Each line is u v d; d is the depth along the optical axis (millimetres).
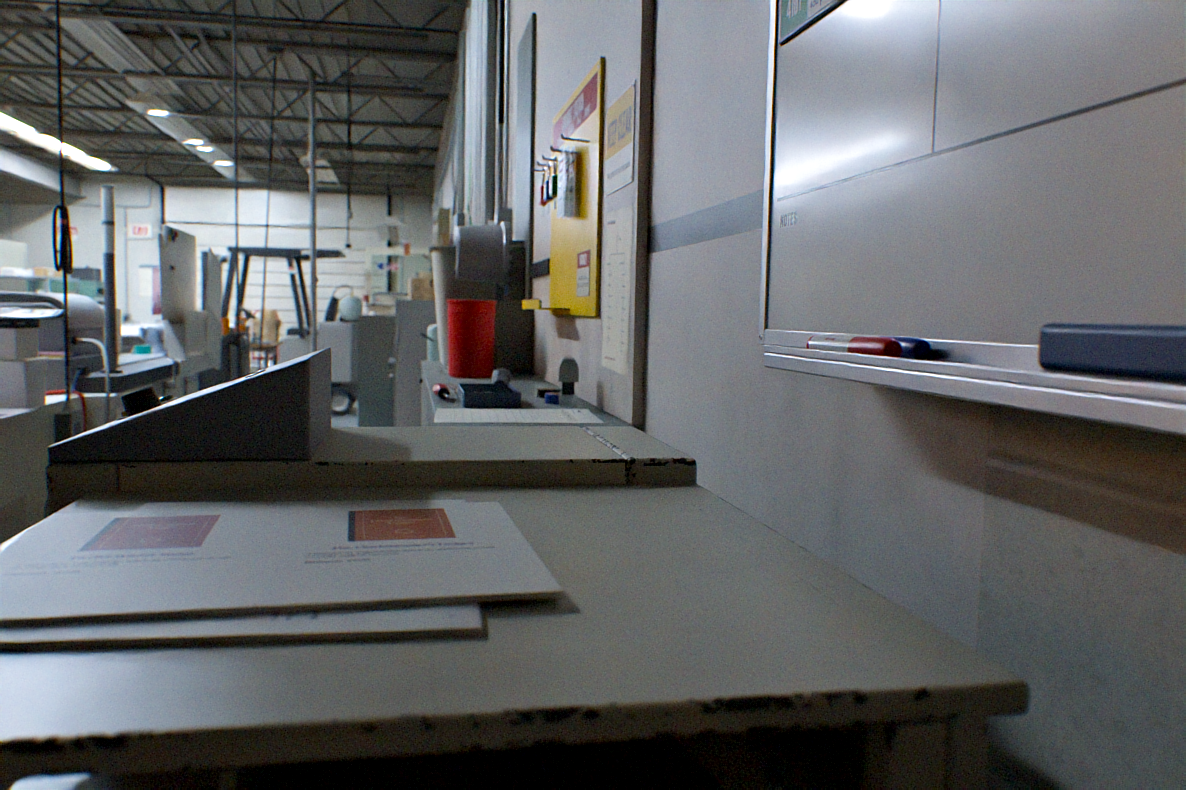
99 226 13155
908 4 709
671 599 468
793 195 919
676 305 1367
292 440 737
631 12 1562
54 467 704
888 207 738
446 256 3013
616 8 1675
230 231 13445
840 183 819
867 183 771
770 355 786
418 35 5943
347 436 885
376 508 632
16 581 452
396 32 5918
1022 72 577
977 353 617
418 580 467
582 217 1942
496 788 461
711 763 473
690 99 1303
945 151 660
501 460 764
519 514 656
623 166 1603
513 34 3308
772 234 972
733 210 1128
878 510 780
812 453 907
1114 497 520
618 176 1641
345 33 5865
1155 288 474
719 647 402
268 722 321
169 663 372
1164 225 469
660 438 1450
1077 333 440
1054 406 441
